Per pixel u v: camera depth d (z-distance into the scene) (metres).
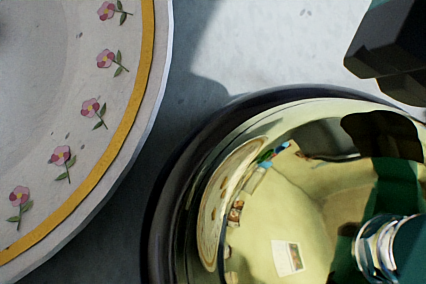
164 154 0.126
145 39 0.118
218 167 0.084
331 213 0.065
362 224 0.064
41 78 0.128
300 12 0.136
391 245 0.052
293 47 0.133
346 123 0.075
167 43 0.115
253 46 0.133
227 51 0.133
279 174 0.071
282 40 0.134
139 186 0.124
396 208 0.064
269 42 0.134
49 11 0.133
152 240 0.105
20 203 0.112
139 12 0.121
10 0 0.134
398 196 0.065
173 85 0.131
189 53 0.133
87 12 0.127
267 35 0.134
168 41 0.115
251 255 0.069
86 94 0.120
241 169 0.077
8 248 0.106
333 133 0.073
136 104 0.113
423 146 0.072
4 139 0.124
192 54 0.133
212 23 0.136
